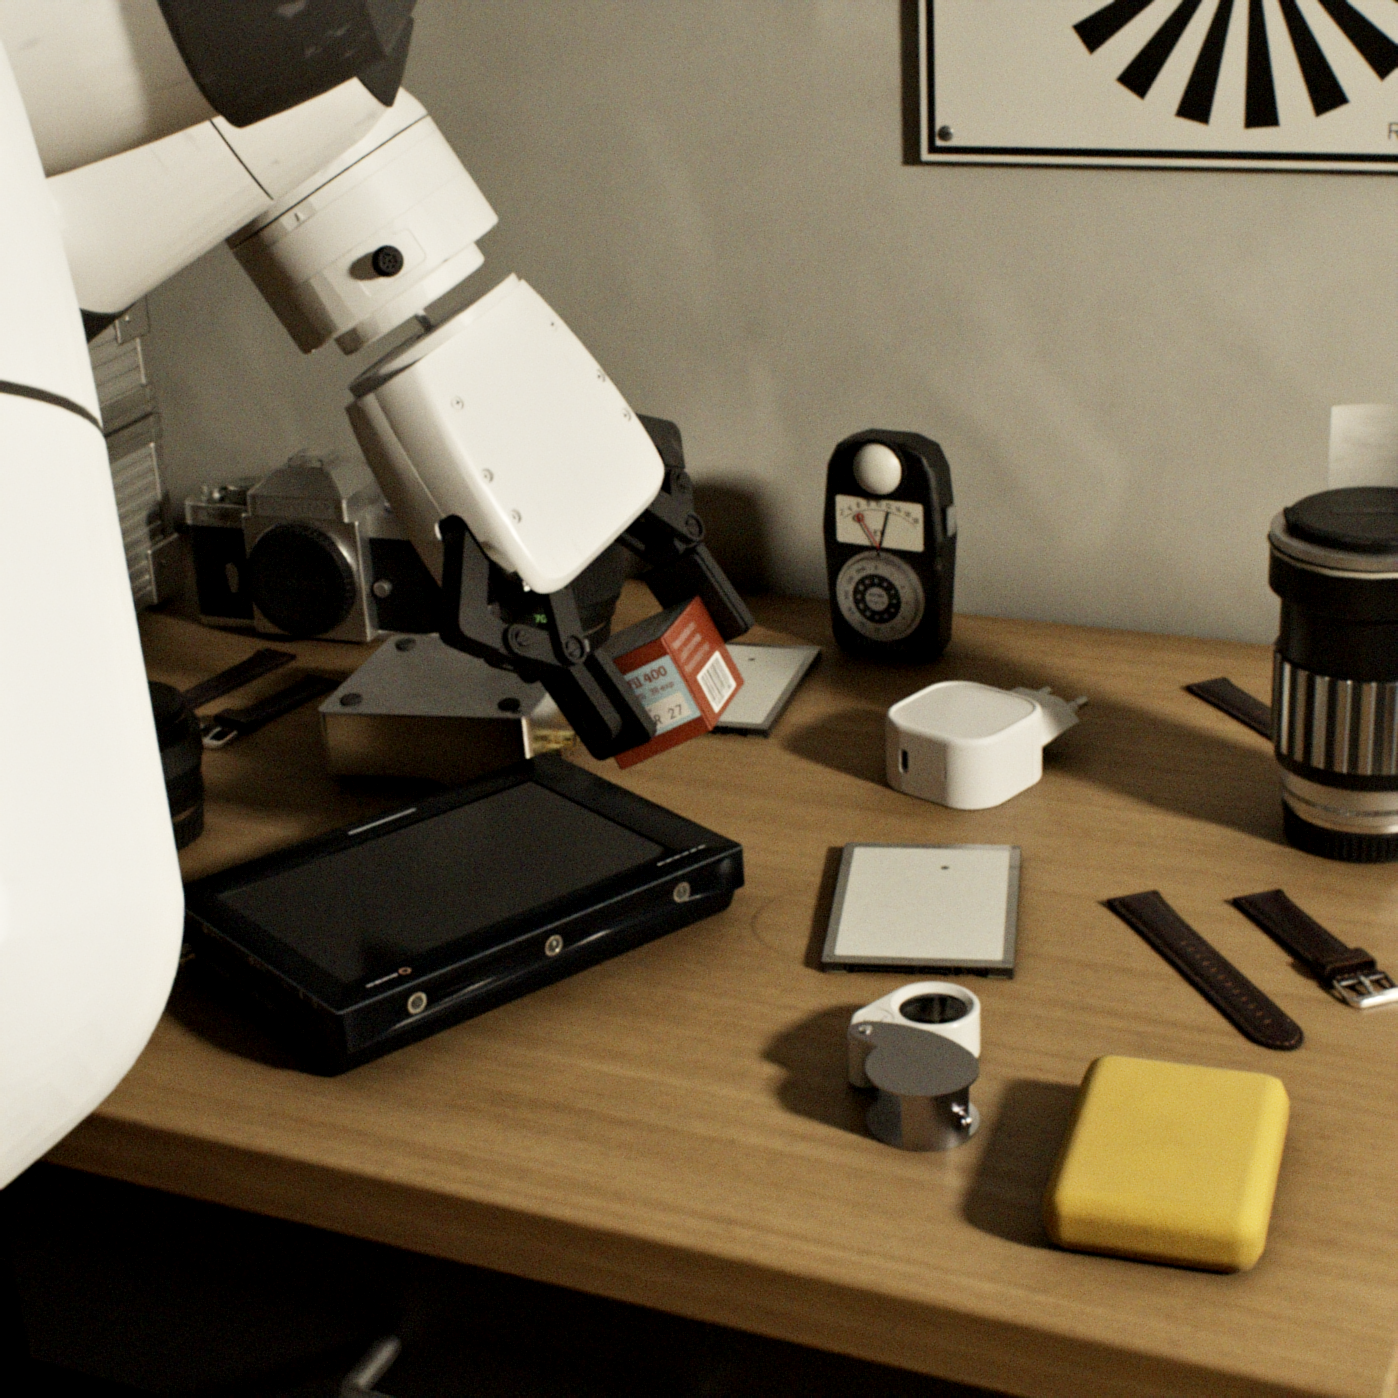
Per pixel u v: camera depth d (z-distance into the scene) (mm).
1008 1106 836
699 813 1061
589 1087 866
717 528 1304
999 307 1190
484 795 1018
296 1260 877
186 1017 931
